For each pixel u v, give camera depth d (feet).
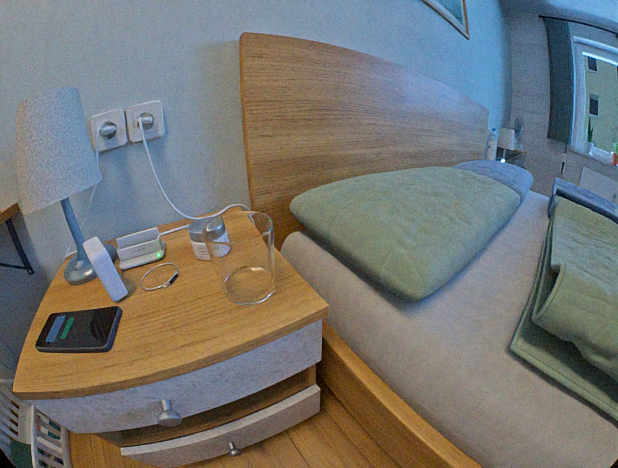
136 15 0.763
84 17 0.510
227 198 1.741
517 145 4.615
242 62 1.261
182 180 1.485
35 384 0.220
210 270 0.997
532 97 4.502
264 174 1.688
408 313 1.007
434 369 0.773
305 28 1.460
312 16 1.430
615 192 2.490
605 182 2.810
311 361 0.945
